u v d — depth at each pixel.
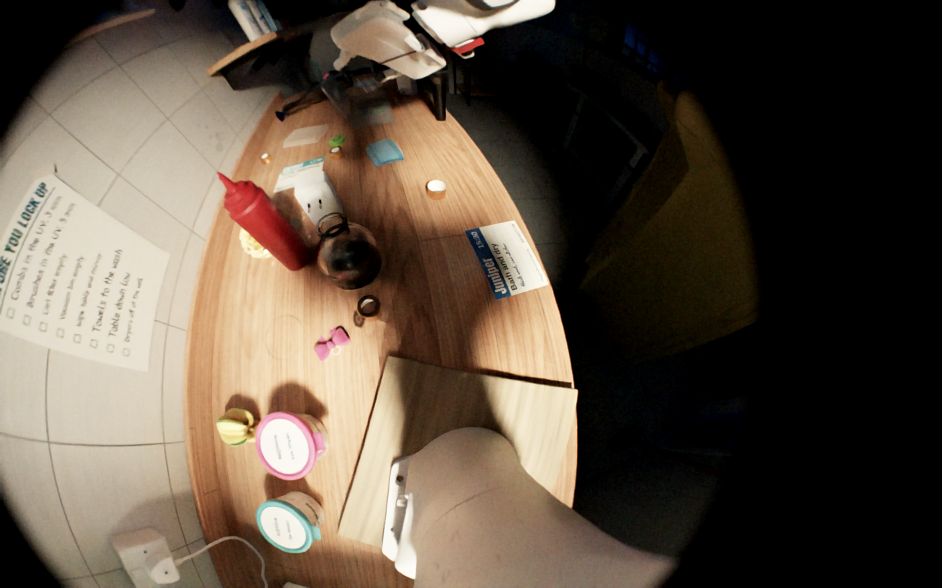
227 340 0.378
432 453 0.211
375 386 0.293
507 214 0.313
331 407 0.299
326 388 0.309
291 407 0.313
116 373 0.192
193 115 0.306
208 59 0.270
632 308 0.534
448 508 0.108
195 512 0.235
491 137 1.488
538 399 0.218
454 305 0.297
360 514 0.229
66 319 0.120
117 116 0.125
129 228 0.221
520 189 1.273
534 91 1.432
